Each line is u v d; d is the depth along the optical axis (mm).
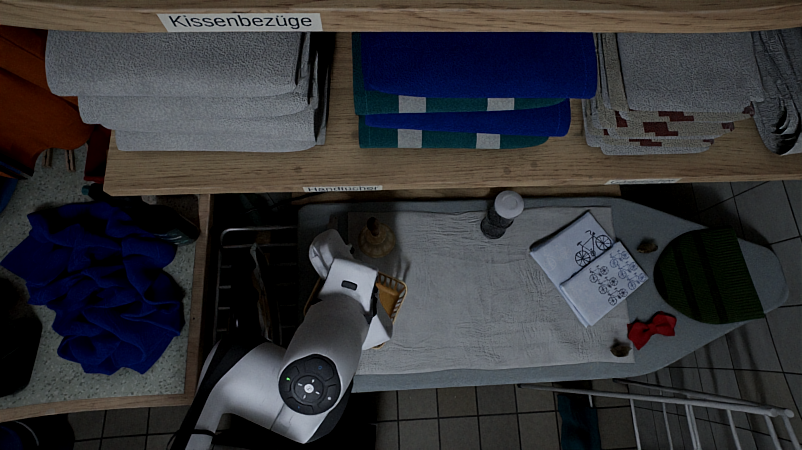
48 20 295
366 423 1733
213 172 585
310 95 511
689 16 315
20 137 858
